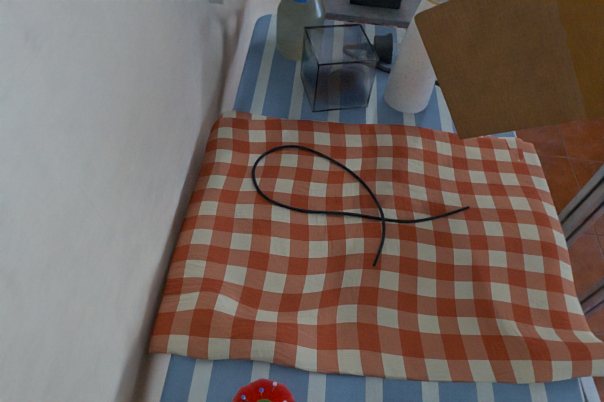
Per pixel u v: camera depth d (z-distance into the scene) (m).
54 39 0.221
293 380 0.394
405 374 0.401
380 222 0.495
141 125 0.357
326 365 0.400
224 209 0.489
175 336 0.404
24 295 0.220
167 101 0.416
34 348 0.233
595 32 0.365
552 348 0.408
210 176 0.514
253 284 0.442
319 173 0.530
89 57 0.260
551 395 0.399
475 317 0.437
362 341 0.414
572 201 0.815
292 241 0.473
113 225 0.323
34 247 0.225
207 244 0.459
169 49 0.404
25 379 0.227
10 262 0.206
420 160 0.552
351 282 0.450
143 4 0.331
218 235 0.469
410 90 0.575
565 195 1.705
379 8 0.749
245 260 0.457
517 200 0.523
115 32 0.290
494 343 0.422
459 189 0.530
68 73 0.239
